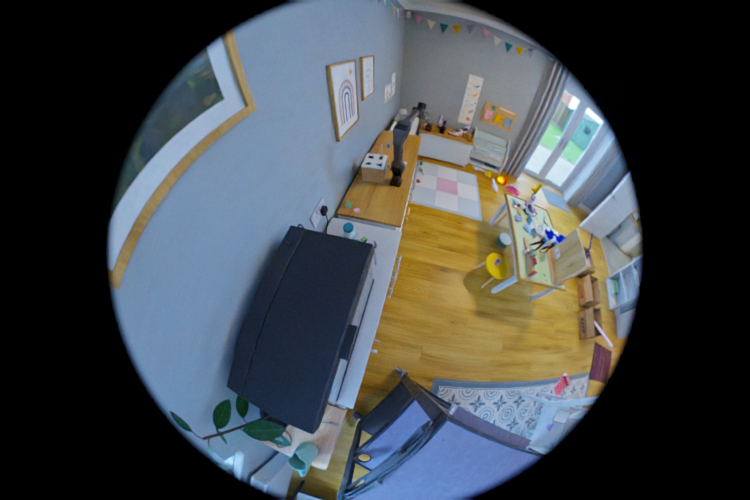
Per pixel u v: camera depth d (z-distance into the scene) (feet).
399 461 1.049
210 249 1.160
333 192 3.441
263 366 1.295
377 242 3.279
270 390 1.190
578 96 2.879
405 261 5.910
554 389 3.313
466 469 0.873
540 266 3.974
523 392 3.579
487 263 4.826
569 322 4.467
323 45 1.342
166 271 0.745
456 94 6.120
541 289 5.257
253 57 0.727
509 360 4.216
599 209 5.099
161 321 0.674
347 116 2.806
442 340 4.719
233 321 1.525
